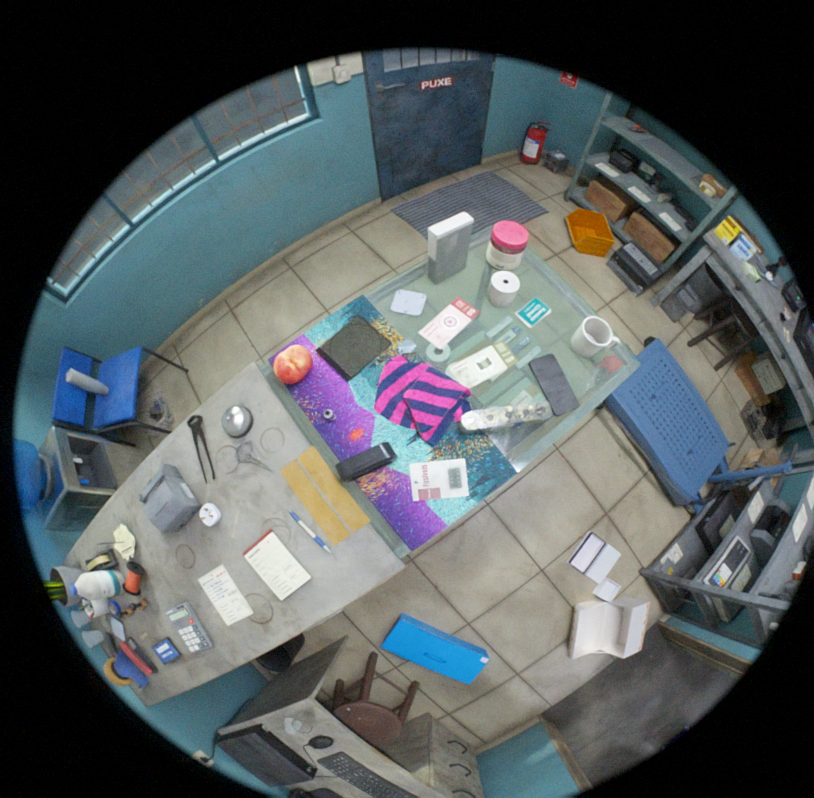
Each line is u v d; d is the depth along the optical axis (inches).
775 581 30.67
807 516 32.12
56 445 32.38
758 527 45.71
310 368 32.68
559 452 70.20
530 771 40.93
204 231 54.75
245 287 77.73
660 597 61.39
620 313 75.76
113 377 54.04
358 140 56.27
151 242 46.65
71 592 21.03
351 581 30.85
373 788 31.02
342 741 33.88
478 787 39.37
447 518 31.75
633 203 70.01
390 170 71.21
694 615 53.49
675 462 62.50
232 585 30.61
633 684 59.93
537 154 80.48
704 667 58.97
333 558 31.22
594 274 77.68
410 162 71.49
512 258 33.36
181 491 30.02
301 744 33.52
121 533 30.36
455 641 61.14
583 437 70.67
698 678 58.36
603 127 59.05
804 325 38.55
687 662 59.92
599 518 67.77
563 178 84.77
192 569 30.83
